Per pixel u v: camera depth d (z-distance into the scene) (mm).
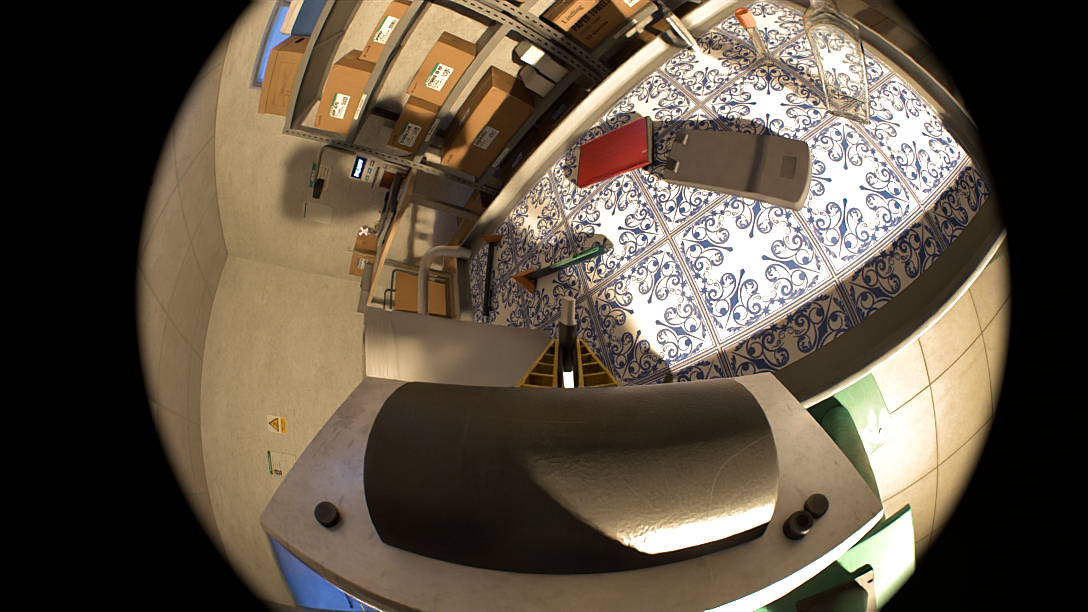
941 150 61
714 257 238
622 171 318
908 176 101
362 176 1303
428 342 235
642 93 322
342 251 2183
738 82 224
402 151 1631
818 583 84
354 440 53
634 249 302
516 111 1251
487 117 1238
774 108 197
